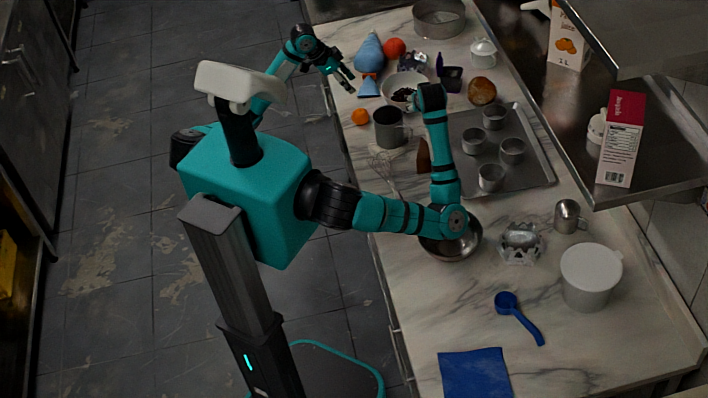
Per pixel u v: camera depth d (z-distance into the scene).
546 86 1.718
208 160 1.704
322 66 2.078
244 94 1.505
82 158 3.918
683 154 1.516
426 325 1.916
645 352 1.778
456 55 2.693
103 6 5.024
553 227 2.088
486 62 2.590
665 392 1.852
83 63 4.558
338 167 3.628
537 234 2.078
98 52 4.622
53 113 3.743
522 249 2.036
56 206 3.683
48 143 3.569
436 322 1.919
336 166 3.635
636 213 1.983
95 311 3.189
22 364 2.794
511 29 1.890
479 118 2.437
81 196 3.712
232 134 1.605
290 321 3.037
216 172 1.673
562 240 2.052
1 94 3.081
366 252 3.240
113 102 4.230
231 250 1.648
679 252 1.775
